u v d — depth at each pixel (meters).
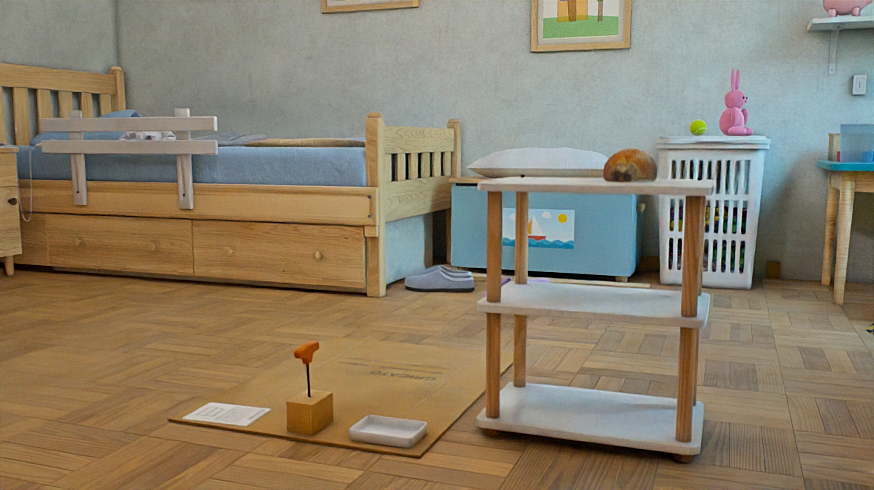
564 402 1.636
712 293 3.009
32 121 3.877
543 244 3.255
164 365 2.038
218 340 2.294
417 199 3.271
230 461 1.426
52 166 3.405
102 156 3.305
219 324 2.495
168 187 3.170
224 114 4.200
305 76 4.004
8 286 3.150
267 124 4.116
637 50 3.428
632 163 1.471
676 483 1.334
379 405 1.708
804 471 1.384
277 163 3.012
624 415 1.559
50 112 3.915
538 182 1.481
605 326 2.470
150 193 3.205
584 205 3.176
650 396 1.675
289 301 2.855
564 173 3.237
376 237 2.902
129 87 4.394
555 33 3.533
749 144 2.972
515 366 1.733
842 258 2.783
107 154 3.297
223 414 1.648
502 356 2.098
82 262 3.387
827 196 3.150
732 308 2.739
